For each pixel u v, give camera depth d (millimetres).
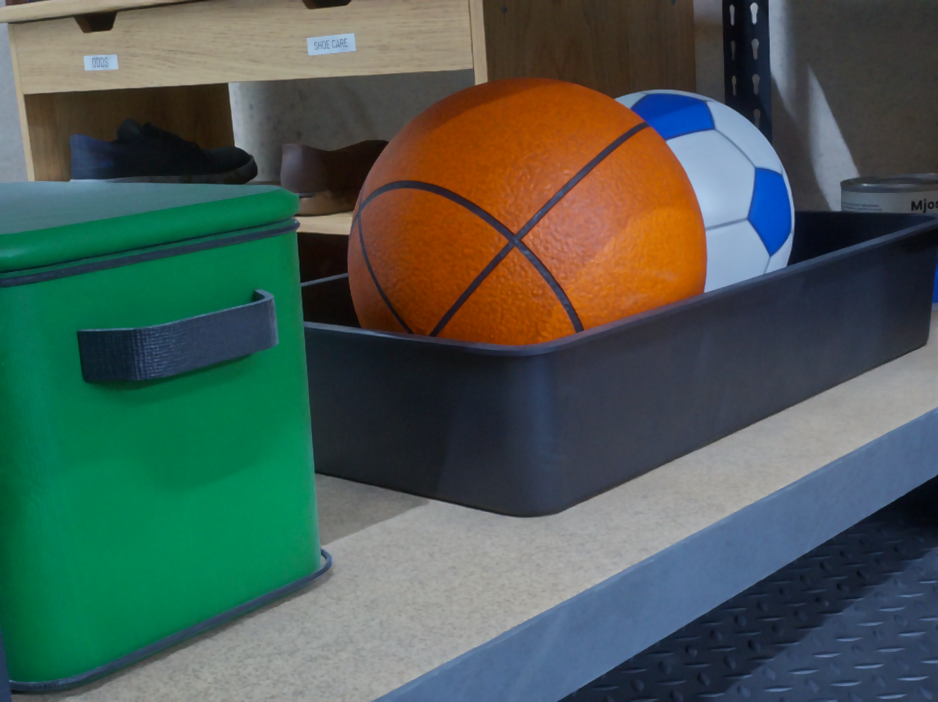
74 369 605
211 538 672
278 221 687
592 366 811
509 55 1363
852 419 964
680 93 1129
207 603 675
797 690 862
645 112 1099
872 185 1288
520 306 830
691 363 890
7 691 461
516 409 787
